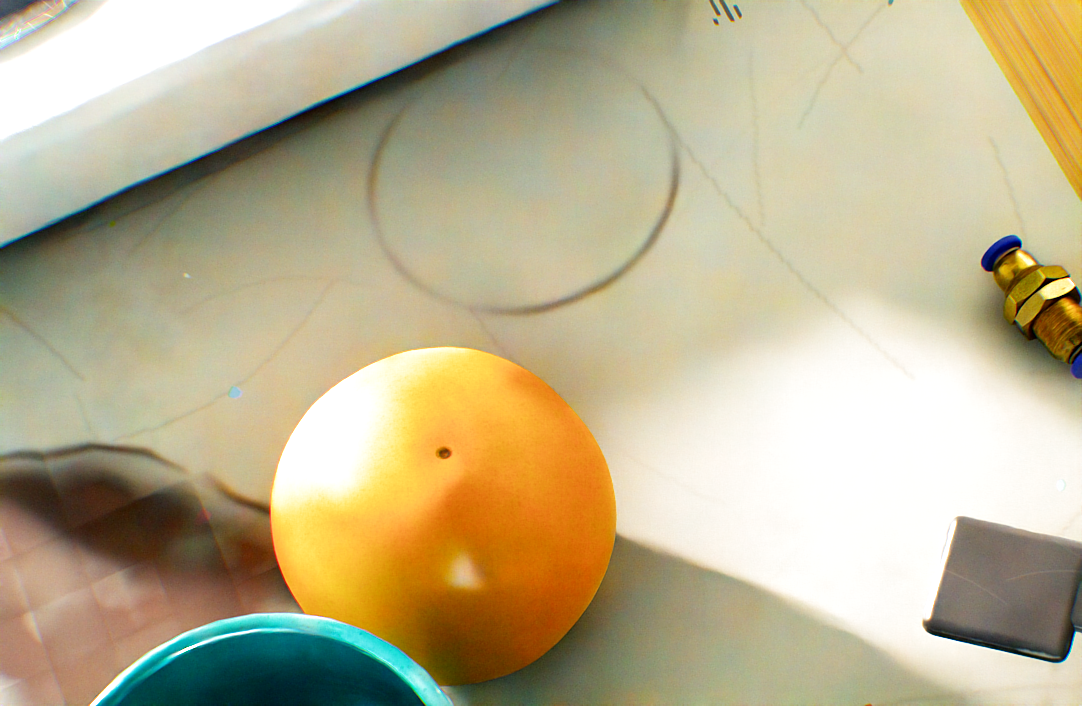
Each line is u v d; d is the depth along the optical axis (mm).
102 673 604
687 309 627
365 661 503
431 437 547
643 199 640
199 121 634
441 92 658
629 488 610
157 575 613
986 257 611
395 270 639
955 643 587
